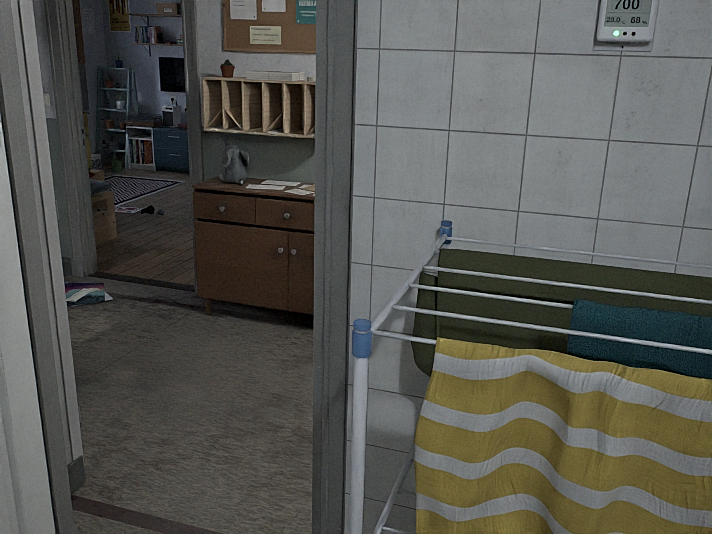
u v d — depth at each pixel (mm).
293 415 3195
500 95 1308
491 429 849
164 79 8934
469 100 1329
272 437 3013
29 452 1906
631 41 1192
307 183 4187
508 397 838
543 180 1328
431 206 1413
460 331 1245
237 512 2528
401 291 1032
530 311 1201
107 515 2494
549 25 1247
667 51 1200
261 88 4129
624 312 967
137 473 2739
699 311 1111
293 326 4197
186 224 6448
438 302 1251
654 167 1260
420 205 1420
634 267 1322
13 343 1800
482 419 846
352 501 929
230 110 4036
